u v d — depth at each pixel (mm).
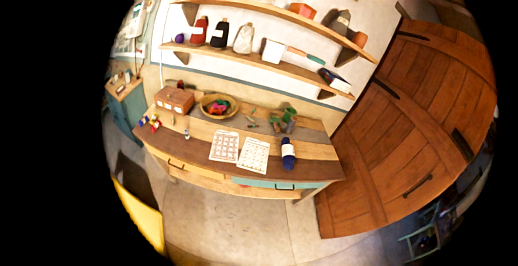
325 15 665
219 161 494
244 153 599
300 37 744
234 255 426
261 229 771
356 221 636
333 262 568
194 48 455
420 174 397
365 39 642
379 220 474
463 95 215
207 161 459
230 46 688
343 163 1067
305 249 696
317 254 658
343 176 730
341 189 952
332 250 714
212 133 593
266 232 761
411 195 388
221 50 558
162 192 475
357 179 838
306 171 669
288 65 768
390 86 774
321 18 676
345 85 760
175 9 345
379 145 764
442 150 307
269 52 636
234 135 658
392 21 684
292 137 855
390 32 751
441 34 303
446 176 231
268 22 648
